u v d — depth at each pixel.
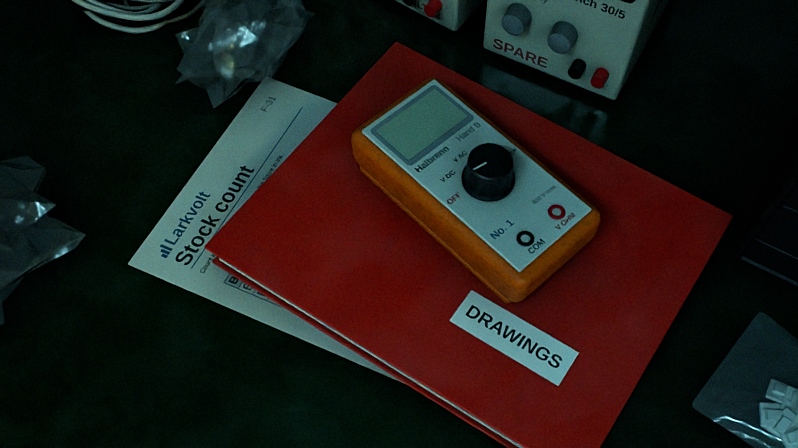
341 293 0.528
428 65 0.621
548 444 0.488
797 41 0.685
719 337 0.555
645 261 0.549
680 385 0.537
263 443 0.508
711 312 0.563
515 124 0.598
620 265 0.547
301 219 0.553
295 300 0.524
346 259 0.540
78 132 0.611
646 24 0.590
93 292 0.550
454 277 0.537
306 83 0.642
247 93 0.634
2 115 0.615
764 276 0.578
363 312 0.523
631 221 0.563
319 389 0.525
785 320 0.563
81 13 0.660
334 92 0.639
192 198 0.588
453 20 0.651
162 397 0.518
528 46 0.629
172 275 0.558
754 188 0.613
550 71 0.641
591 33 0.587
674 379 0.539
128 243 0.569
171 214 0.581
